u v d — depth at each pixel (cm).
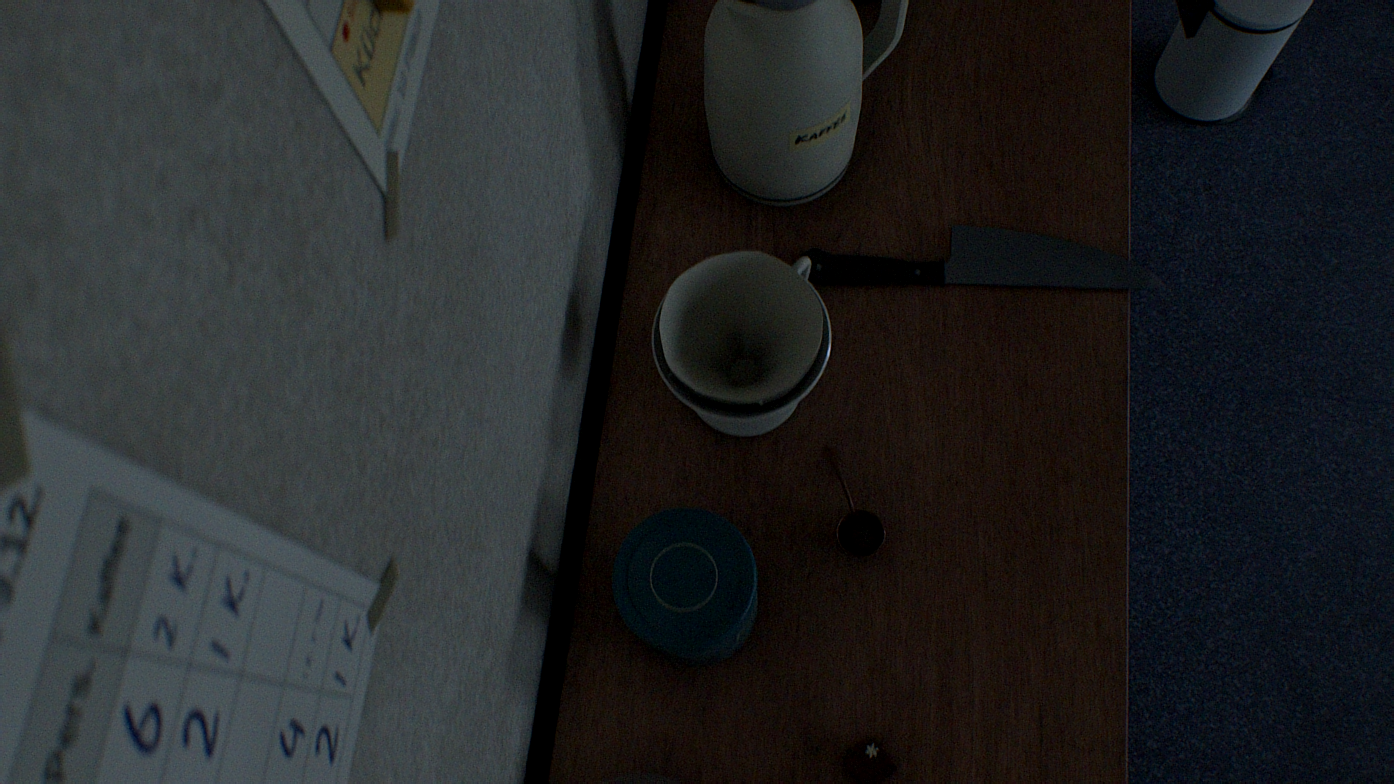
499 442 75.6
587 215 96.2
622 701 93.2
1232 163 202.3
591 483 109.1
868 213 105.7
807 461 98.6
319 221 46.1
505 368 75.4
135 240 34.0
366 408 52.7
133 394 34.6
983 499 96.6
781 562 96.0
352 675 53.7
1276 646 176.0
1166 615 178.5
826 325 91.2
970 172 106.3
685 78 111.5
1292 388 188.7
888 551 95.7
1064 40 110.2
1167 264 197.0
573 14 84.8
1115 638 92.3
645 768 91.4
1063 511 95.8
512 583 82.6
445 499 65.5
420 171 56.7
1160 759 171.9
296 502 46.4
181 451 37.6
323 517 49.1
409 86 53.9
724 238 105.8
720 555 84.3
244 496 42.0
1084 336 100.6
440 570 65.8
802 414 99.9
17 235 29.1
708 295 93.5
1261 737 172.0
